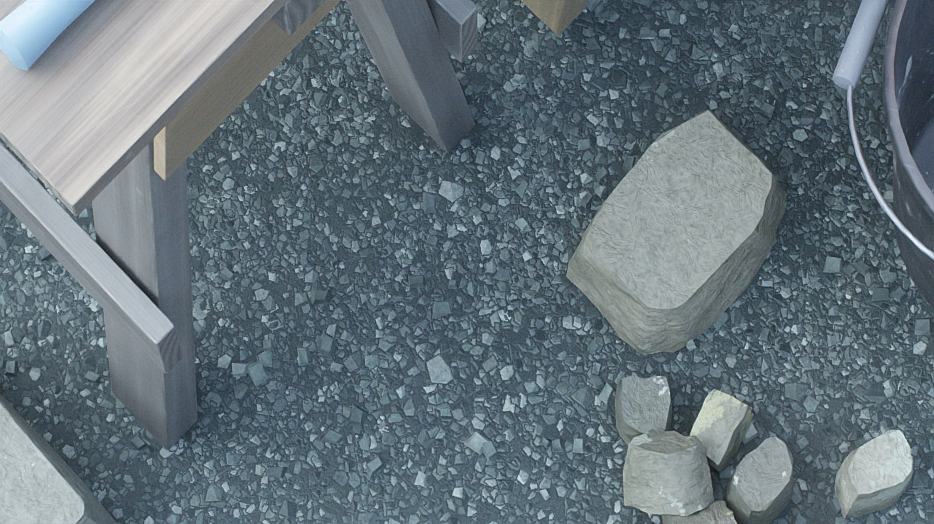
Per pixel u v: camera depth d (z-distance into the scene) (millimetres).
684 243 2245
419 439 2265
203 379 2282
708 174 2261
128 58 1592
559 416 2271
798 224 2322
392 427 2269
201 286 2308
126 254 2020
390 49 2146
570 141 2347
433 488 2252
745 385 2278
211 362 2287
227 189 2335
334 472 2257
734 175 2262
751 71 2366
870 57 2369
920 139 2338
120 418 2272
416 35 2106
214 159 2343
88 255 2030
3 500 2118
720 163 2266
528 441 2264
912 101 2262
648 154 2268
